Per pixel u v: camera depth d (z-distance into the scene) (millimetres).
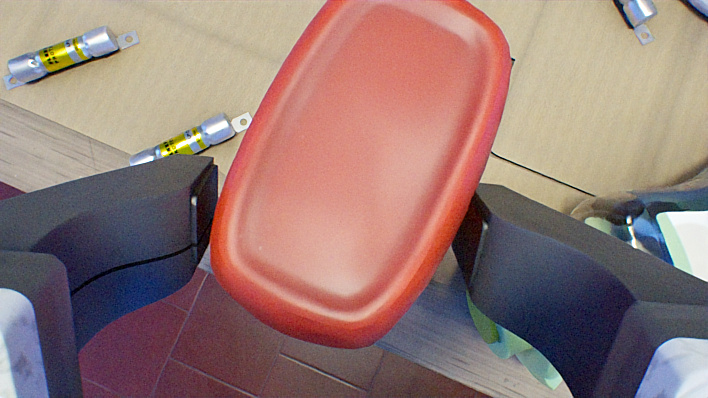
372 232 98
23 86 272
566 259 89
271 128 100
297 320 95
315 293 95
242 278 95
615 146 271
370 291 96
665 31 282
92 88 273
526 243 94
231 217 97
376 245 97
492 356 255
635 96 275
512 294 98
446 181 99
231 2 281
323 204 98
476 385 253
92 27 278
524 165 268
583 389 84
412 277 96
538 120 273
